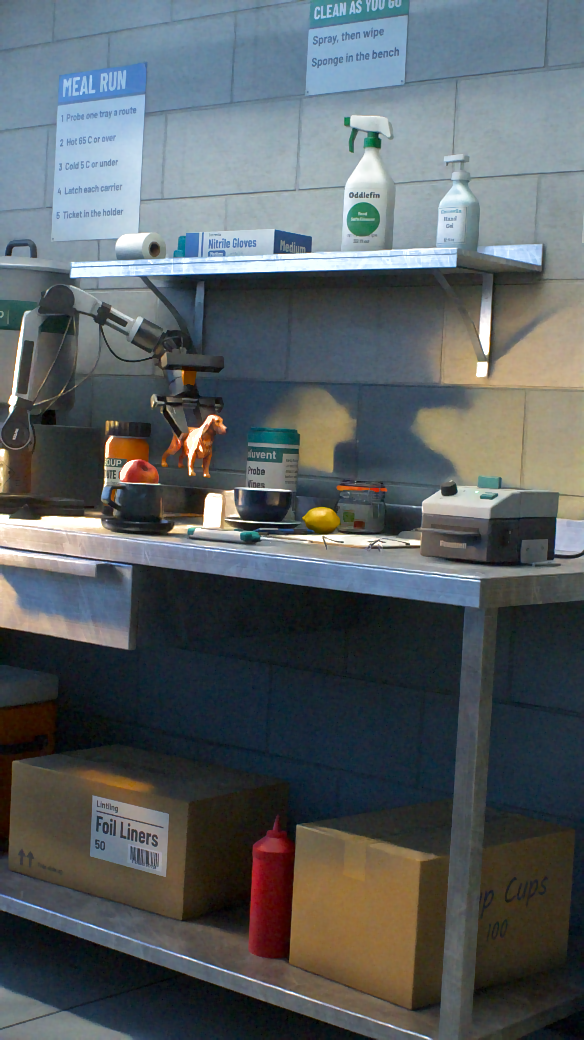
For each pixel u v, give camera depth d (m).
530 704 3.169
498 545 2.647
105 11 3.910
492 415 3.220
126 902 3.108
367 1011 2.602
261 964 2.806
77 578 2.955
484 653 2.440
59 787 3.212
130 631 2.874
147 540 2.833
